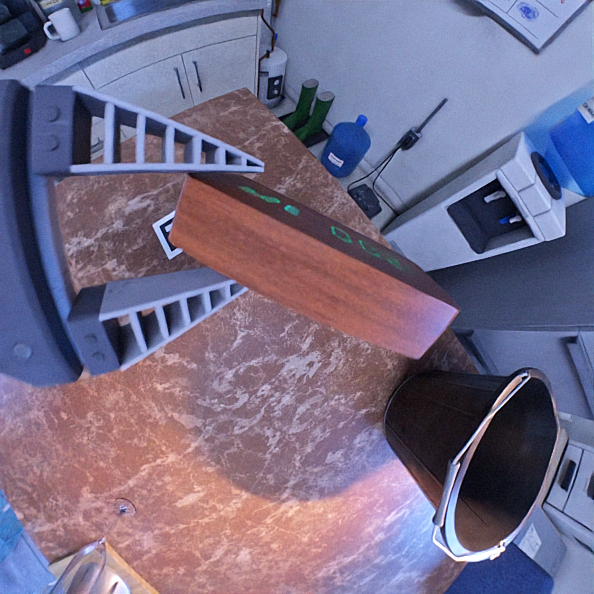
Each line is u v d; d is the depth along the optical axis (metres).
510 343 0.413
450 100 0.751
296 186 0.534
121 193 0.445
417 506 0.259
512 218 0.535
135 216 0.433
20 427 0.178
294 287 0.084
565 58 0.302
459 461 0.137
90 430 0.236
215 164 0.080
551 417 0.166
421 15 0.599
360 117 1.053
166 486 0.227
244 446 0.301
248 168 0.085
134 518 0.171
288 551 0.192
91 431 0.236
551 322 0.304
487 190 0.621
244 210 0.080
